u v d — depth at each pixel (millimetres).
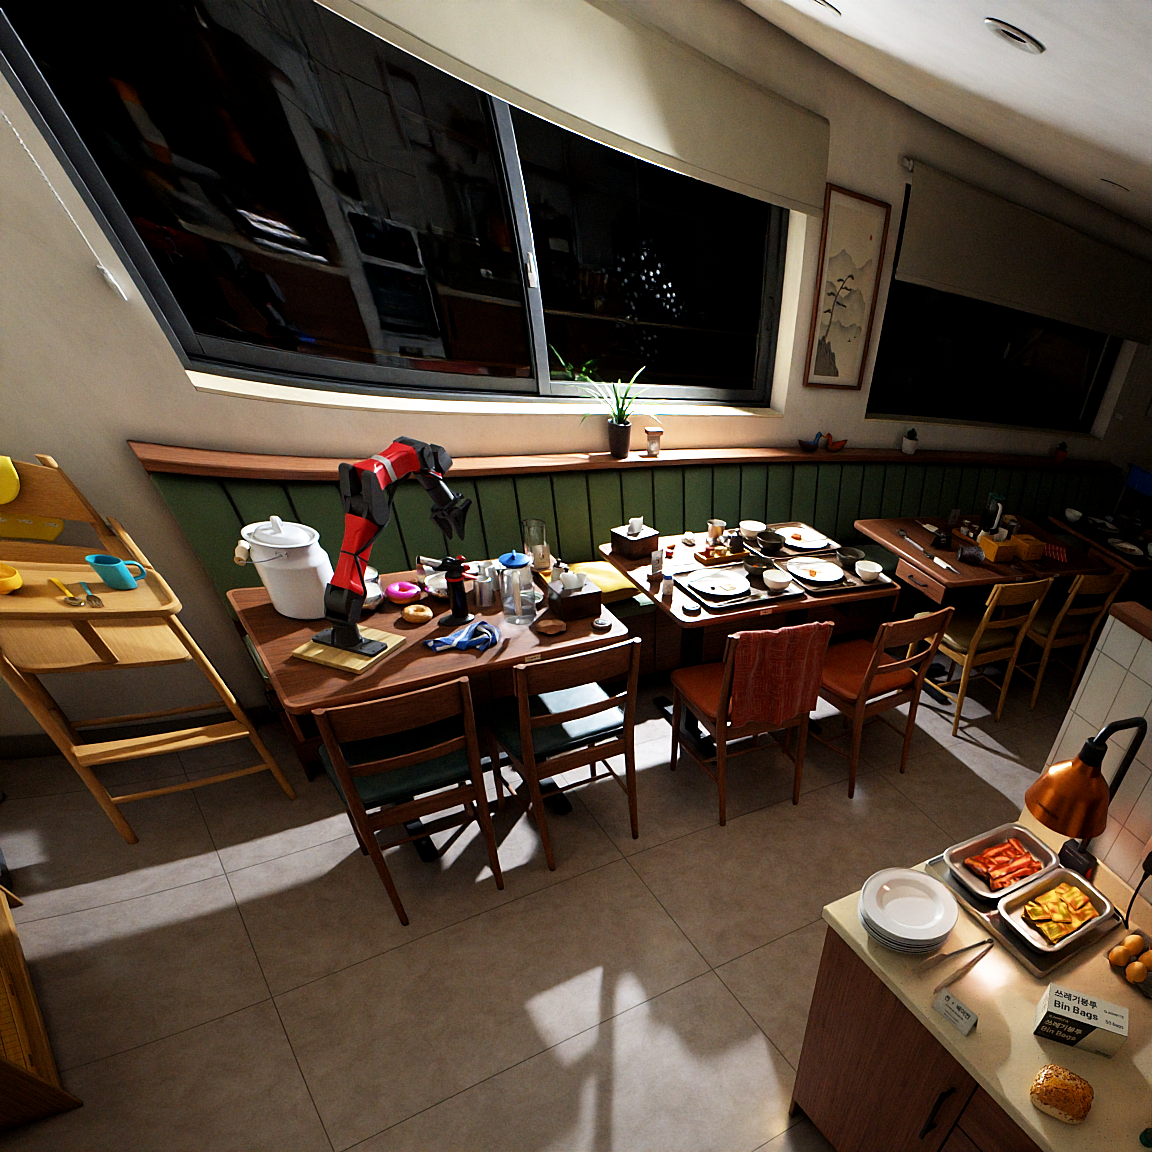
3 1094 1495
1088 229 3422
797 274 2748
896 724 3570
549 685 1991
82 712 2204
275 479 2053
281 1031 1865
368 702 1653
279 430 2070
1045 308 3539
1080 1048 1418
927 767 3404
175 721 2362
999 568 3332
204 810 2244
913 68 1862
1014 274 3280
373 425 2199
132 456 1938
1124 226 3544
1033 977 1507
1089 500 4867
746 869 2718
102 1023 1744
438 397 2342
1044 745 3796
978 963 1492
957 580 3104
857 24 1673
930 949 1451
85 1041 1707
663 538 2727
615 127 2075
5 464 1779
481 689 2697
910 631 2635
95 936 1882
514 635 2078
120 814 2039
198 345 1984
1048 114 1709
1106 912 1615
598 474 2716
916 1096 1576
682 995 2311
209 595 2210
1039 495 4515
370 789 1914
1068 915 1586
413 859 2354
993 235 3069
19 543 1859
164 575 2116
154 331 1839
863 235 2771
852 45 1934
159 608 1753
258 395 2001
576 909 2408
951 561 3240
